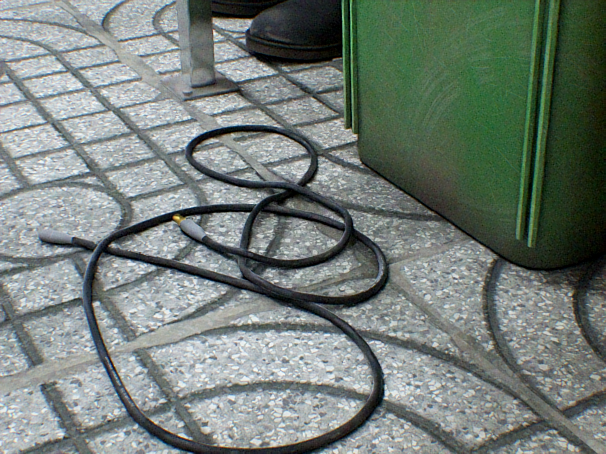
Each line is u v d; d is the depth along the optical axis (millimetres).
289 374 644
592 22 637
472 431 596
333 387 633
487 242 776
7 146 951
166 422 604
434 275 748
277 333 684
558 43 648
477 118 738
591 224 741
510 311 706
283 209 828
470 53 721
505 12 674
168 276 748
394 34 800
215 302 717
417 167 831
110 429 599
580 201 720
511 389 630
